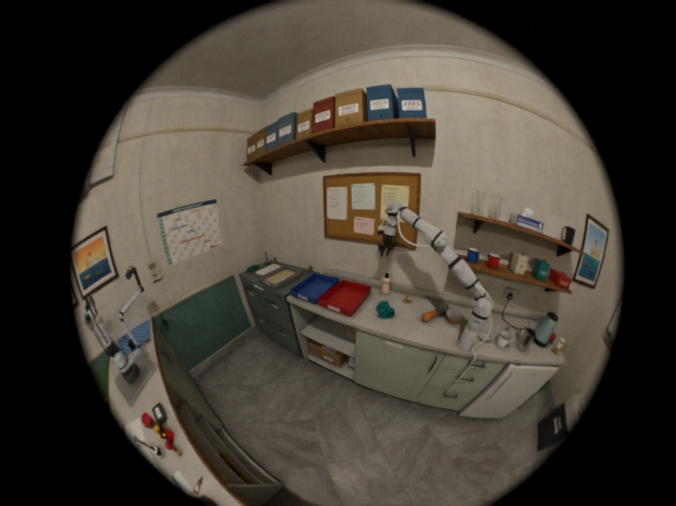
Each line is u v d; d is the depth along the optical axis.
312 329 1.500
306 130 0.954
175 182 0.819
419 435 0.840
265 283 1.456
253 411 1.015
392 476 0.527
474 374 0.743
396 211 0.871
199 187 1.063
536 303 0.754
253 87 0.854
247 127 1.244
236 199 1.486
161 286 0.881
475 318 0.665
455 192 0.895
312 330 1.488
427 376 0.929
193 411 0.522
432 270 1.171
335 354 1.447
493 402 0.676
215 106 0.782
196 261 1.217
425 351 0.868
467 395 0.815
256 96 1.041
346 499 0.354
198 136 0.820
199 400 0.739
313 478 0.524
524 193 0.616
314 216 1.502
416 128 0.706
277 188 1.595
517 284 0.834
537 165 0.464
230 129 1.073
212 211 1.268
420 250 1.166
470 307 1.083
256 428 0.862
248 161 1.283
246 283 1.639
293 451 0.735
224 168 1.232
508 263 0.842
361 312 1.123
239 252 1.680
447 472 0.427
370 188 1.156
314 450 0.771
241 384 1.260
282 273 1.657
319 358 1.609
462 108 0.595
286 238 1.784
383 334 0.942
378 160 1.056
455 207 0.933
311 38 0.362
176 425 0.213
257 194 1.712
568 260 0.490
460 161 0.791
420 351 0.885
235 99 0.911
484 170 0.728
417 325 0.974
